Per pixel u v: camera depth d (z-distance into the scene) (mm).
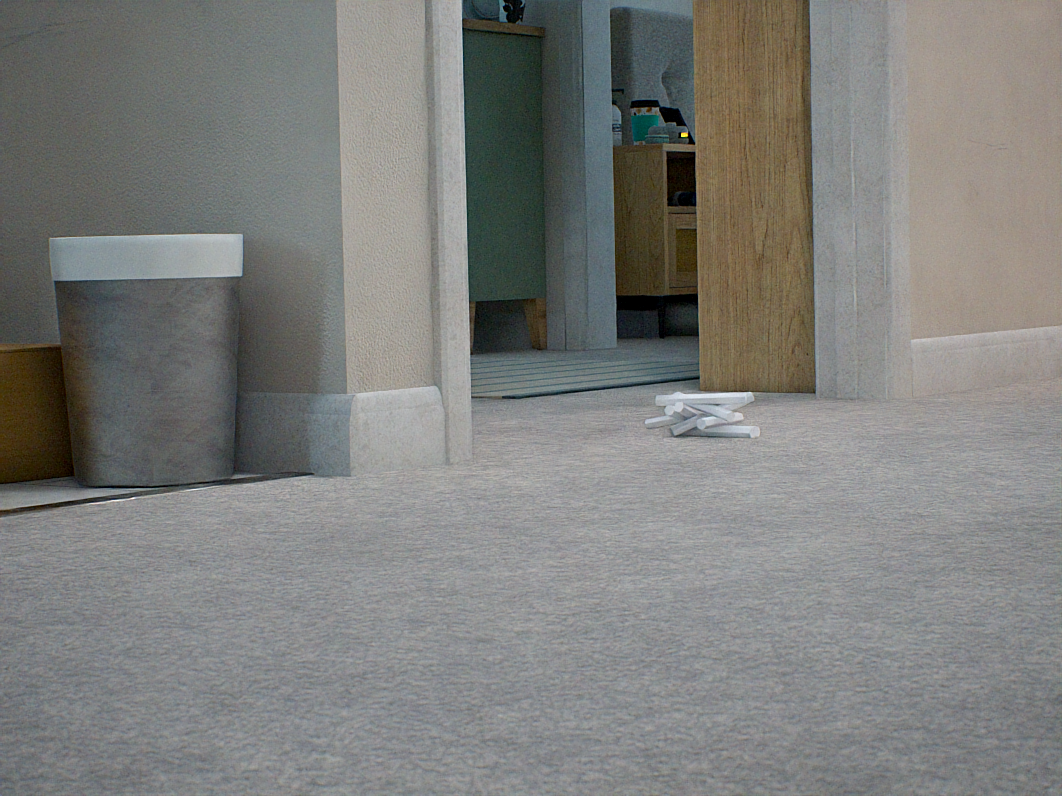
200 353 2465
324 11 2538
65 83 2789
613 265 5749
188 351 2455
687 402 2964
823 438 2899
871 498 2200
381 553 1876
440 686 1292
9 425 2547
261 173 2609
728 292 3874
